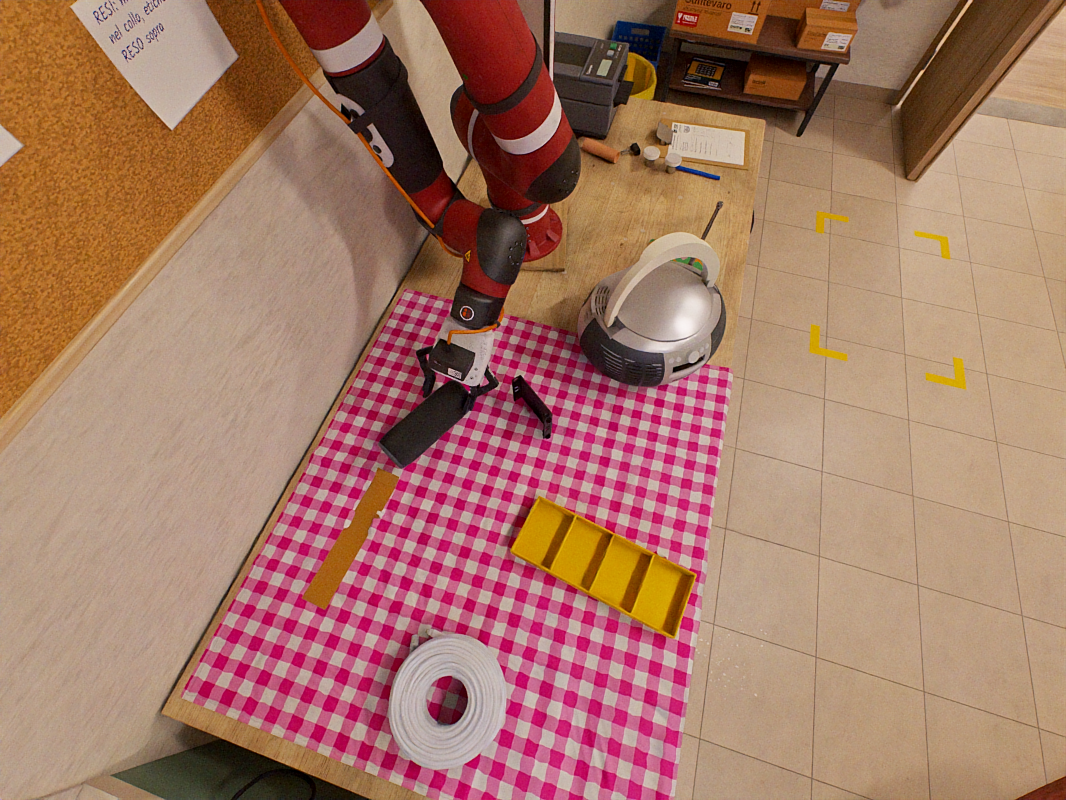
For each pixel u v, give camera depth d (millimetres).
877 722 1407
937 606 1552
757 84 2553
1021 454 1793
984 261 2234
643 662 741
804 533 1659
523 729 701
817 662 1479
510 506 852
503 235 713
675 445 907
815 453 1795
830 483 1742
